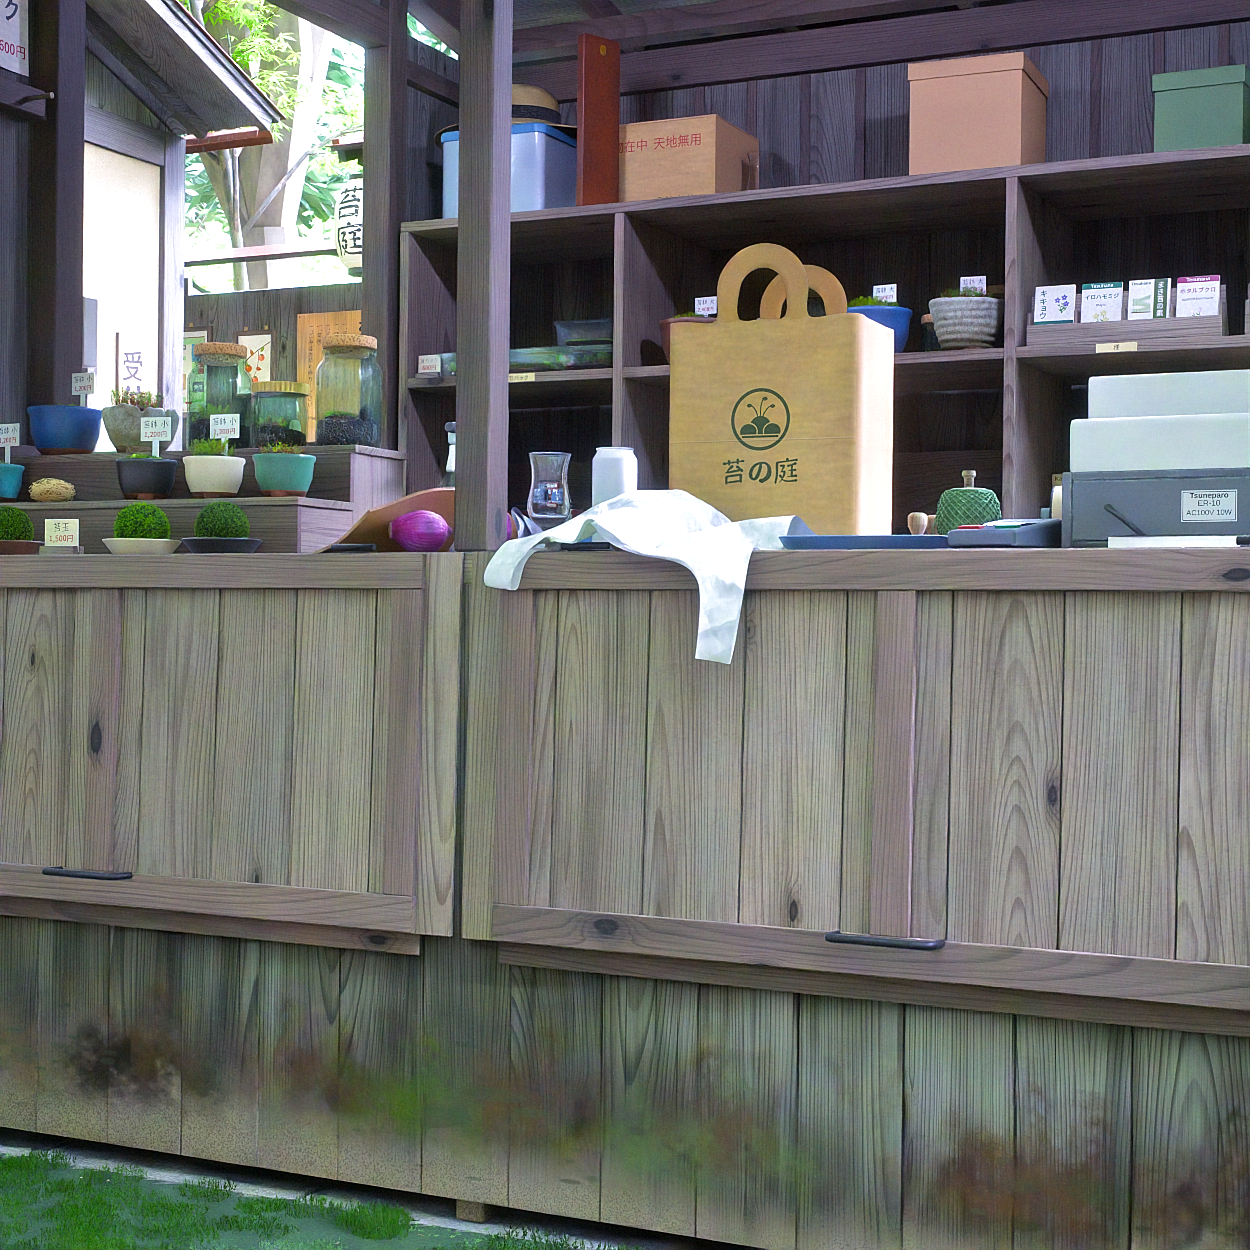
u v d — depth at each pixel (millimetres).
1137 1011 2070
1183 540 2073
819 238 4280
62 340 3353
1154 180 3694
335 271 24511
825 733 2224
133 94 5608
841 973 2214
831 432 2568
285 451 2801
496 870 2390
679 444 2653
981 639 2150
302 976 2558
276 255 6722
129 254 5520
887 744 2180
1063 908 2099
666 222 4129
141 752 2653
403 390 4258
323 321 6985
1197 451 2193
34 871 2706
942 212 4000
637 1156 2345
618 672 2341
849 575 2207
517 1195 2417
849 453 2556
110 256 5450
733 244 4358
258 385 2973
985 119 3891
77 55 3379
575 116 4621
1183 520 2189
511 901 2379
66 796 2702
